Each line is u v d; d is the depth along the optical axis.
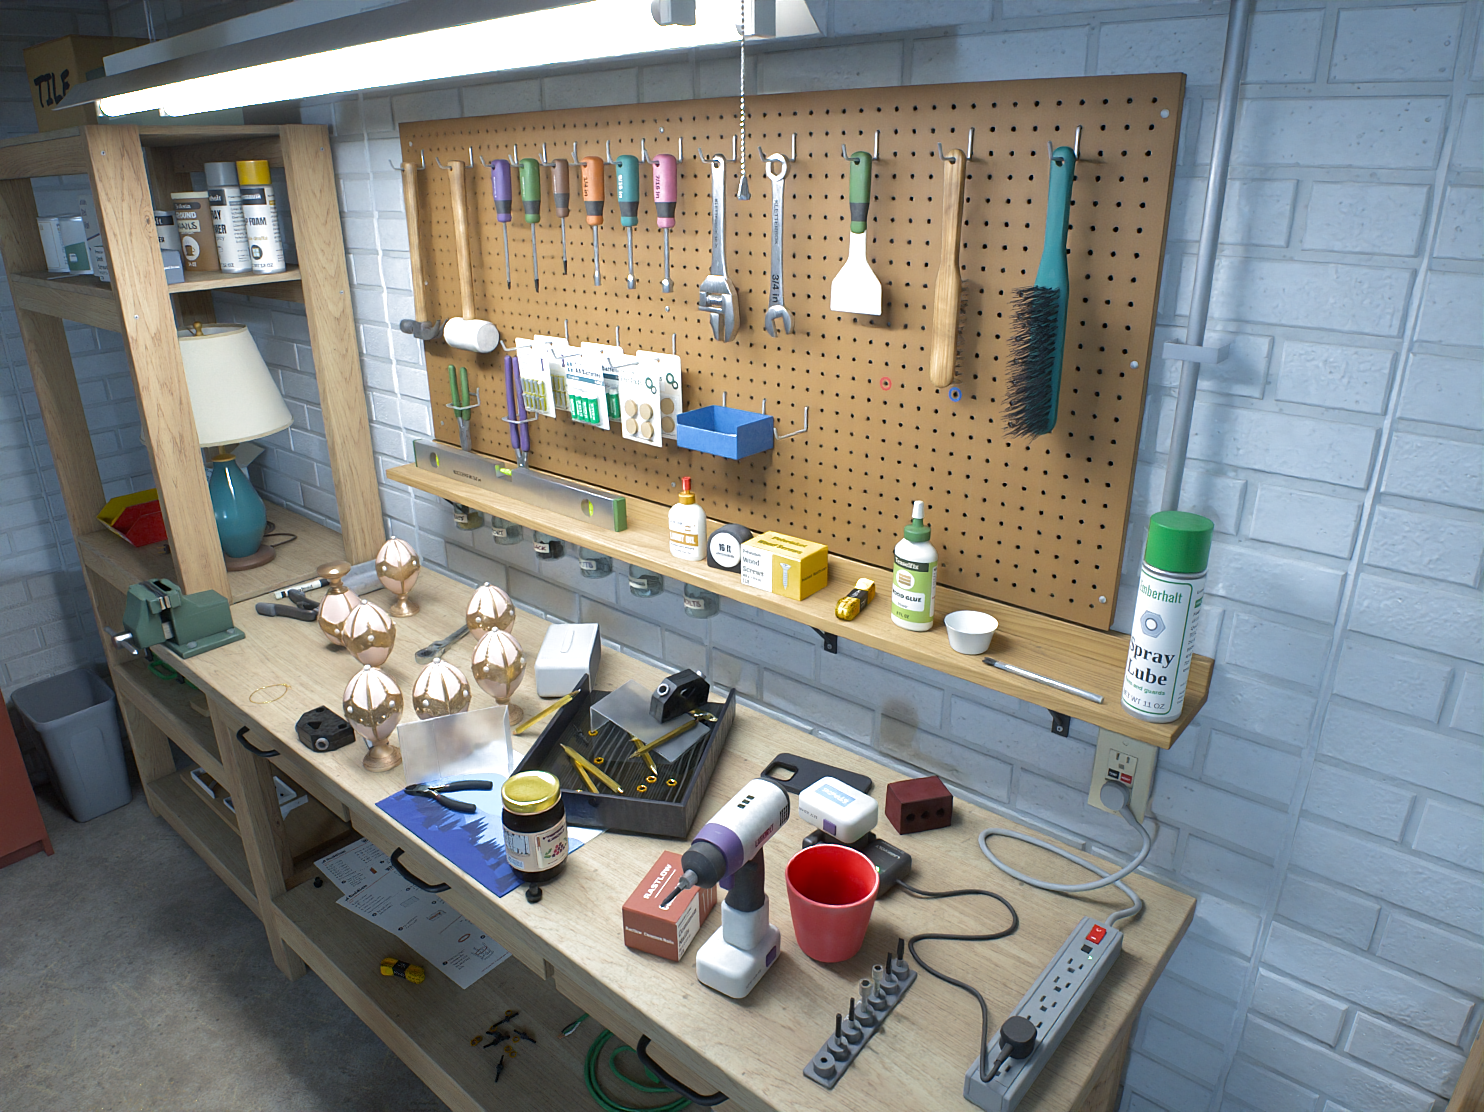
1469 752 0.962
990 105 1.071
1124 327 1.047
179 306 2.517
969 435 1.210
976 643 1.195
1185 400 1.012
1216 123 0.919
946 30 1.108
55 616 2.847
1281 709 1.077
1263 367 0.990
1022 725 1.311
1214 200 0.938
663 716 1.488
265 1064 1.996
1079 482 1.133
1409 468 0.928
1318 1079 1.168
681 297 1.458
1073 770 1.278
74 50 1.948
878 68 1.172
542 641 1.860
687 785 1.383
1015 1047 0.929
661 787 1.378
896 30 1.146
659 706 1.485
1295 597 1.034
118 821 2.762
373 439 2.247
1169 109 0.954
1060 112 1.024
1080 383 1.098
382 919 2.060
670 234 1.436
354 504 2.217
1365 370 0.930
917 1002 1.045
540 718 1.530
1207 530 0.974
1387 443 0.936
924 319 1.204
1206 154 0.967
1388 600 0.974
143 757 2.714
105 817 2.779
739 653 1.645
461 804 1.358
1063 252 1.028
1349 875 1.077
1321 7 0.869
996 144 1.080
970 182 1.113
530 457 1.822
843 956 1.096
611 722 1.541
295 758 1.524
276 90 1.236
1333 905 1.098
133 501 2.535
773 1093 0.941
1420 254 0.876
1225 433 1.034
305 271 2.015
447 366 1.917
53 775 2.703
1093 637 1.182
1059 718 1.251
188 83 1.200
